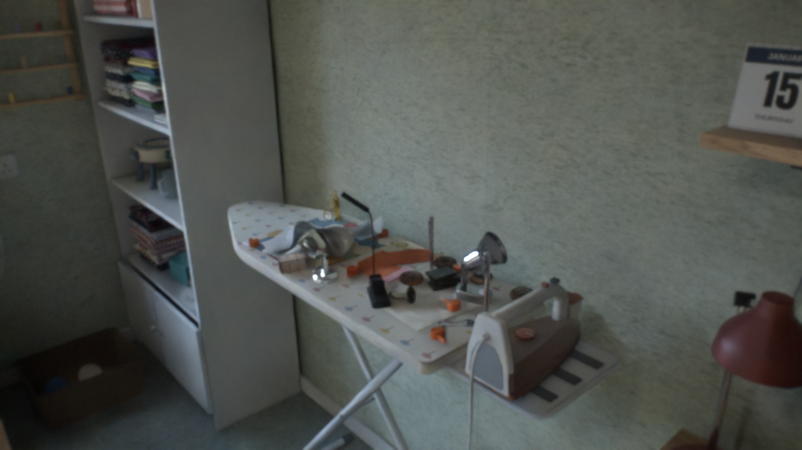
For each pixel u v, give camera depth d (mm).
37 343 2579
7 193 2358
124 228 2633
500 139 1407
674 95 1081
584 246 1308
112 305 2755
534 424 1558
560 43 1227
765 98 847
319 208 2069
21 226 2422
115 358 2662
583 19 1175
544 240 1386
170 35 1787
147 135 2593
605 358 1166
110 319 2766
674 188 1125
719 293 1109
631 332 1273
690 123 1072
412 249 1588
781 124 835
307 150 2034
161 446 2199
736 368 737
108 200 2623
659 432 1281
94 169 2552
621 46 1132
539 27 1254
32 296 2518
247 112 2015
